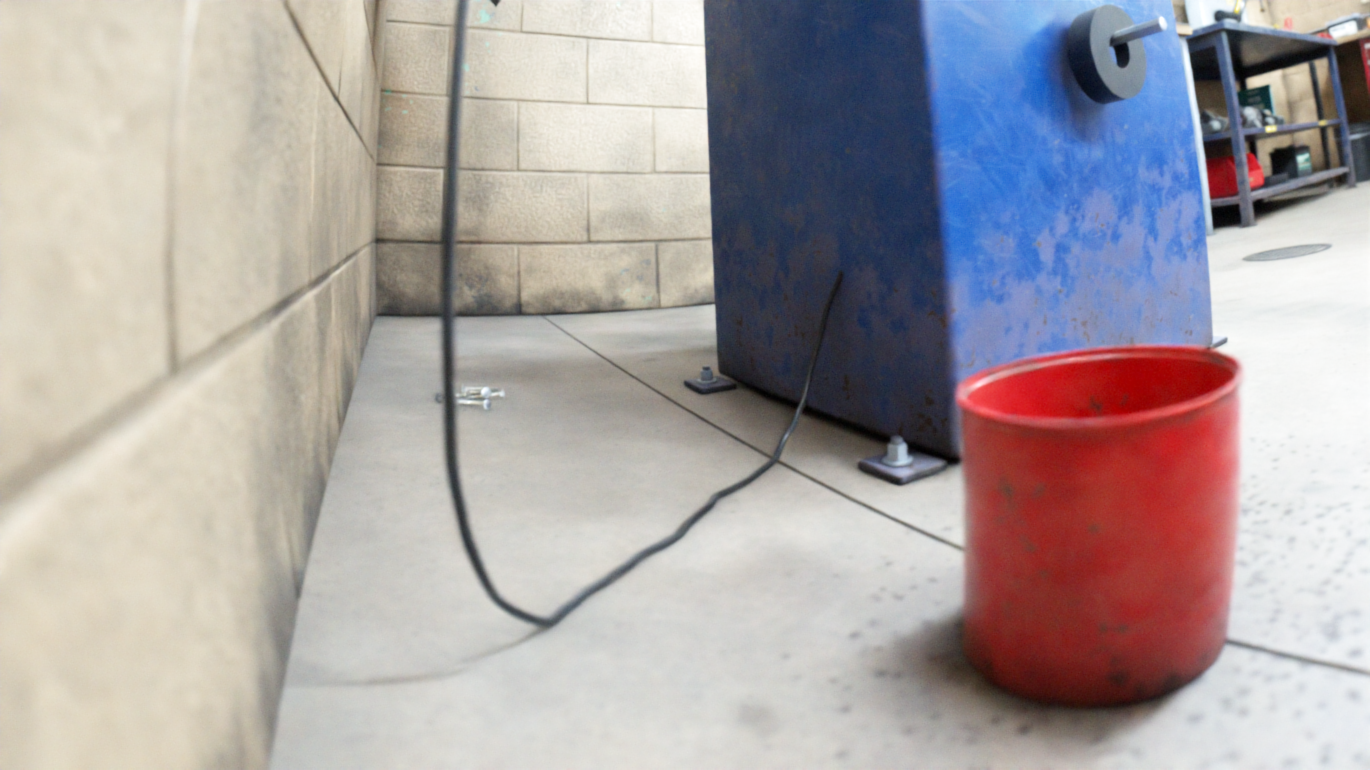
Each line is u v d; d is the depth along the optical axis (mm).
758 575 403
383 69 1797
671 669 286
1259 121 2856
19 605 59
